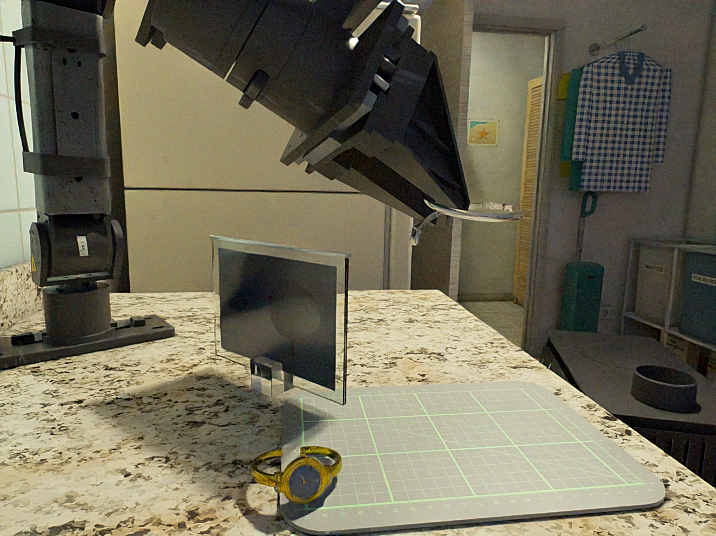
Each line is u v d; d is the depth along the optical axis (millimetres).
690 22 2875
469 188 4397
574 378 1155
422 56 271
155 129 927
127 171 933
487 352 534
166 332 557
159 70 911
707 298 2502
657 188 3025
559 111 2850
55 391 413
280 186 979
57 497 275
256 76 244
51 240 459
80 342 501
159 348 524
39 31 420
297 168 978
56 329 498
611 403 1016
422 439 341
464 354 526
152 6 238
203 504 272
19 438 337
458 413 381
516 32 2780
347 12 278
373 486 286
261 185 973
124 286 1065
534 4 2724
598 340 1442
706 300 2508
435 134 298
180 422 364
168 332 559
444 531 255
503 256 4556
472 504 272
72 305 495
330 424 359
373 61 236
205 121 938
